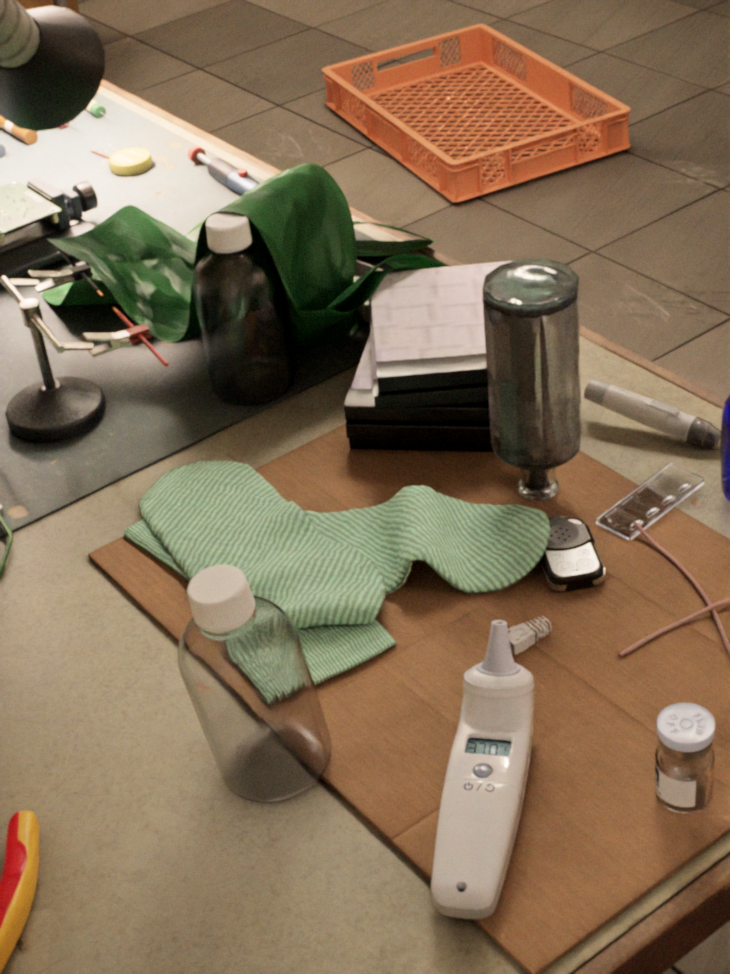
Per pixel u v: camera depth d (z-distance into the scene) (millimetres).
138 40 3974
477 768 778
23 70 1212
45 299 1276
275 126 3452
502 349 918
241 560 960
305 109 3512
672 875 754
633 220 2941
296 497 1022
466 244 2928
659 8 3795
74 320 1243
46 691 902
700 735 752
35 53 1209
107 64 3855
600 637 887
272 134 3419
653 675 859
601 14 3801
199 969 737
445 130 3342
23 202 1331
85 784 840
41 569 994
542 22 3797
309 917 755
